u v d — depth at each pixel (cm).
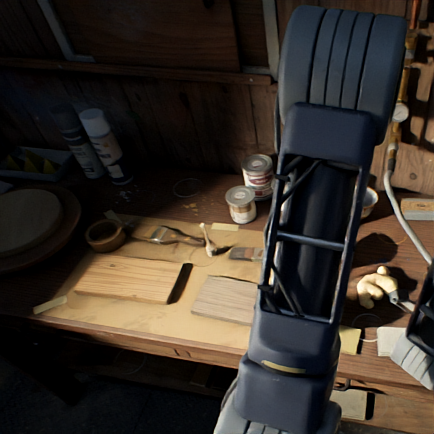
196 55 95.5
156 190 119.5
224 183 120.7
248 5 87.2
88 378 176.0
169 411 166.0
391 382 81.4
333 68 29.5
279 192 32.7
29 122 124.5
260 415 36.4
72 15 96.5
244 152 117.5
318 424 36.1
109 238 102.5
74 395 167.5
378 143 34.0
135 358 159.1
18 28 100.6
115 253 104.2
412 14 78.4
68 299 95.4
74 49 103.4
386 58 28.7
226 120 110.0
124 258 100.6
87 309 93.5
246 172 108.6
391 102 30.2
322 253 34.0
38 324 94.2
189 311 92.4
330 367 35.3
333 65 29.4
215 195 117.4
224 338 87.8
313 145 31.4
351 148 31.0
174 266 98.5
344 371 82.3
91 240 102.2
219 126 112.0
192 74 98.1
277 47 91.9
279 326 34.2
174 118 112.8
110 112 115.5
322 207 33.1
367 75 29.2
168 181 121.9
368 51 28.9
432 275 36.2
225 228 108.8
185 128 114.8
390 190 88.6
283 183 32.8
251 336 35.3
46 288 97.6
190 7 87.2
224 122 110.6
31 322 94.1
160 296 93.0
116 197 118.0
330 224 33.6
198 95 105.6
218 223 110.0
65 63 102.5
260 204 114.5
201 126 113.2
